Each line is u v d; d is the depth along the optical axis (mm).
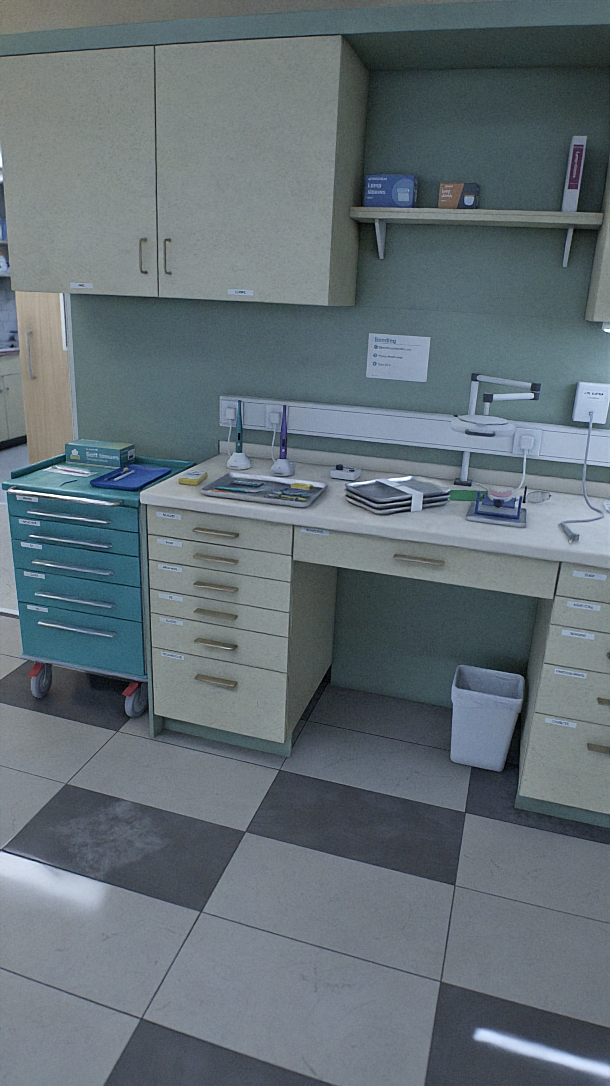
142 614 2404
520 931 1752
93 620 2455
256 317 2478
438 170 2166
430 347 2339
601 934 1751
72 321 2691
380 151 2197
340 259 2120
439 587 2579
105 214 2174
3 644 3025
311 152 1946
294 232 2028
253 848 1983
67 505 2334
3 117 2172
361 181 2229
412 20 1777
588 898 1860
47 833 1995
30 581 2474
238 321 2502
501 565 1894
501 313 2243
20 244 2290
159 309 2574
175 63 1975
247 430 2621
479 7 1726
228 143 2003
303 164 1962
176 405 2673
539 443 2267
